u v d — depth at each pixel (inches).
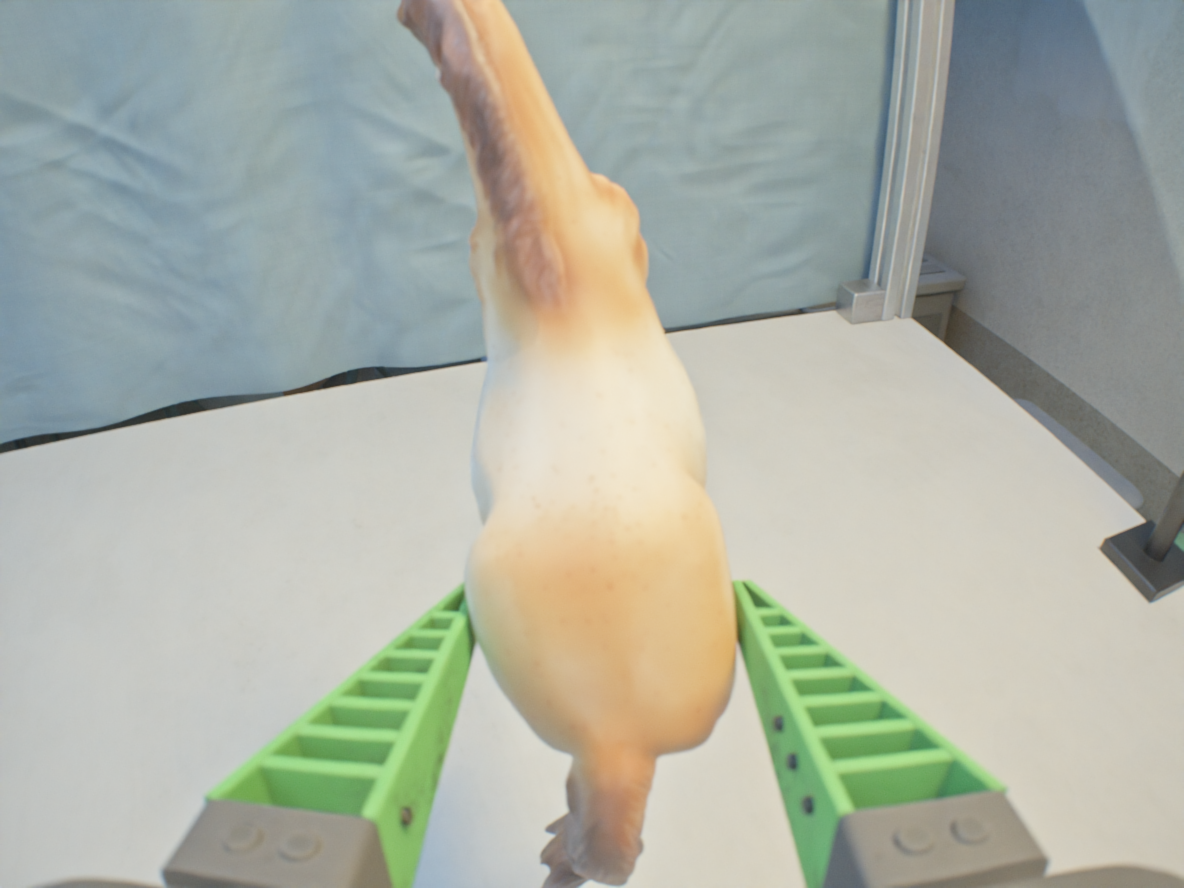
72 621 16.56
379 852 2.81
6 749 13.12
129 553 18.85
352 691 4.02
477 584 4.84
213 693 14.94
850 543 18.44
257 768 3.13
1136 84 40.19
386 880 2.85
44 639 15.97
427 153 22.52
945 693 14.36
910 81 23.30
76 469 22.44
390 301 25.48
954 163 62.62
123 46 17.92
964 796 2.83
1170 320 42.77
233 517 20.16
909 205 26.01
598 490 4.79
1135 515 18.41
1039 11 46.50
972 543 18.11
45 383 23.22
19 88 17.55
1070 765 12.39
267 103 20.58
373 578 18.05
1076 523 18.38
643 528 4.67
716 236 27.17
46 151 18.93
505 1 20.71
